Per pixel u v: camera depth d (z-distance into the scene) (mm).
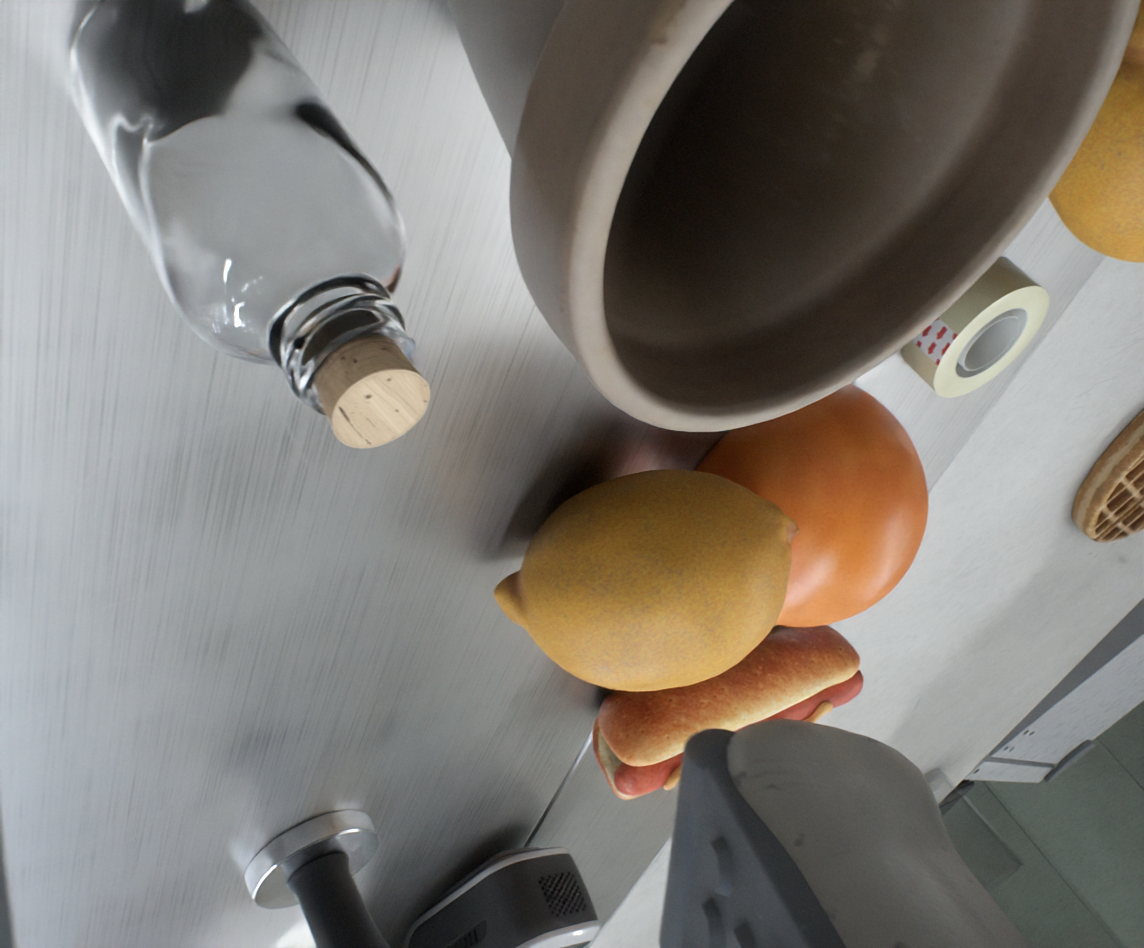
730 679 537
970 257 226
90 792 381
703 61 254
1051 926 2893
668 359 219
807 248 239
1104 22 195
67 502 284
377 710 441
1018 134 218
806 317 235
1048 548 744
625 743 513
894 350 231
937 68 223
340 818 483
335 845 483
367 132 252
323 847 479
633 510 364
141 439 282
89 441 274
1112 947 2762
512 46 189
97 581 310
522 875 585
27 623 308
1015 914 2976
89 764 369
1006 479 612
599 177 156
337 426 161
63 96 212
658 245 236
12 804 363
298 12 224
